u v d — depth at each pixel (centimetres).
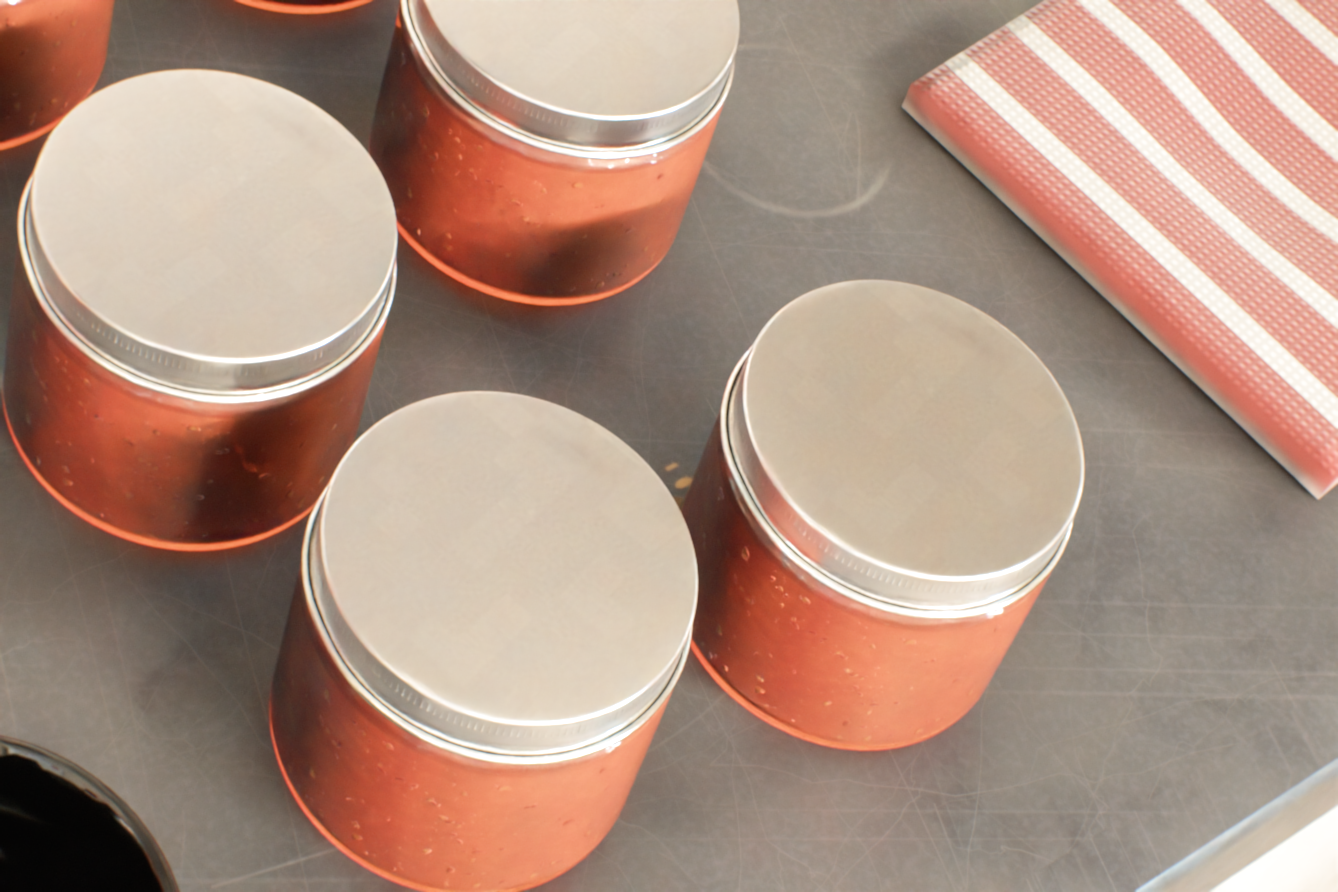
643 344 82.6
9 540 73.6
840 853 74.3
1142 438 85.3
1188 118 92.5
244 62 85.1
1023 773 77.2
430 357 80.4
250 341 69.6
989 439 73.6
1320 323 88.2
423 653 65.7
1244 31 95.3
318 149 73.7
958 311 75.9
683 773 74.6
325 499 67.5
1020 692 78.8
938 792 76.2
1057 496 73.0
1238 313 87.6
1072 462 73.8
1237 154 92.4
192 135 72.9
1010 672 79.1
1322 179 92.7
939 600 71.2
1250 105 93.8
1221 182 91.3
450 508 68.2
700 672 76.5
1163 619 81.5
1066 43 92.8
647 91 77.8
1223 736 79.6
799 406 72.6
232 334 69.6
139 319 69.2
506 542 68.0
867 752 76.4
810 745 76.1
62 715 71.1
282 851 70.4
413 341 80.6
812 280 85.7
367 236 72.4
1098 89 91.9
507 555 67.8
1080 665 79.8
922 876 74.6
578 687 66.2
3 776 58.9
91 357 69.7
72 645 72.3
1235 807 78.3
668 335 83.0
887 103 90.8
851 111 90.2
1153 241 88.5
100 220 70.6
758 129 88.8
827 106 90.1
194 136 72.9
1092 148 90.2
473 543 67.8
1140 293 87.1
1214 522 84.1
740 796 74.6
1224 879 80.8
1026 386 74.9
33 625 72.3
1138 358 87.2
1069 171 89.4
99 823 58.7
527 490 69.1
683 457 80.6
